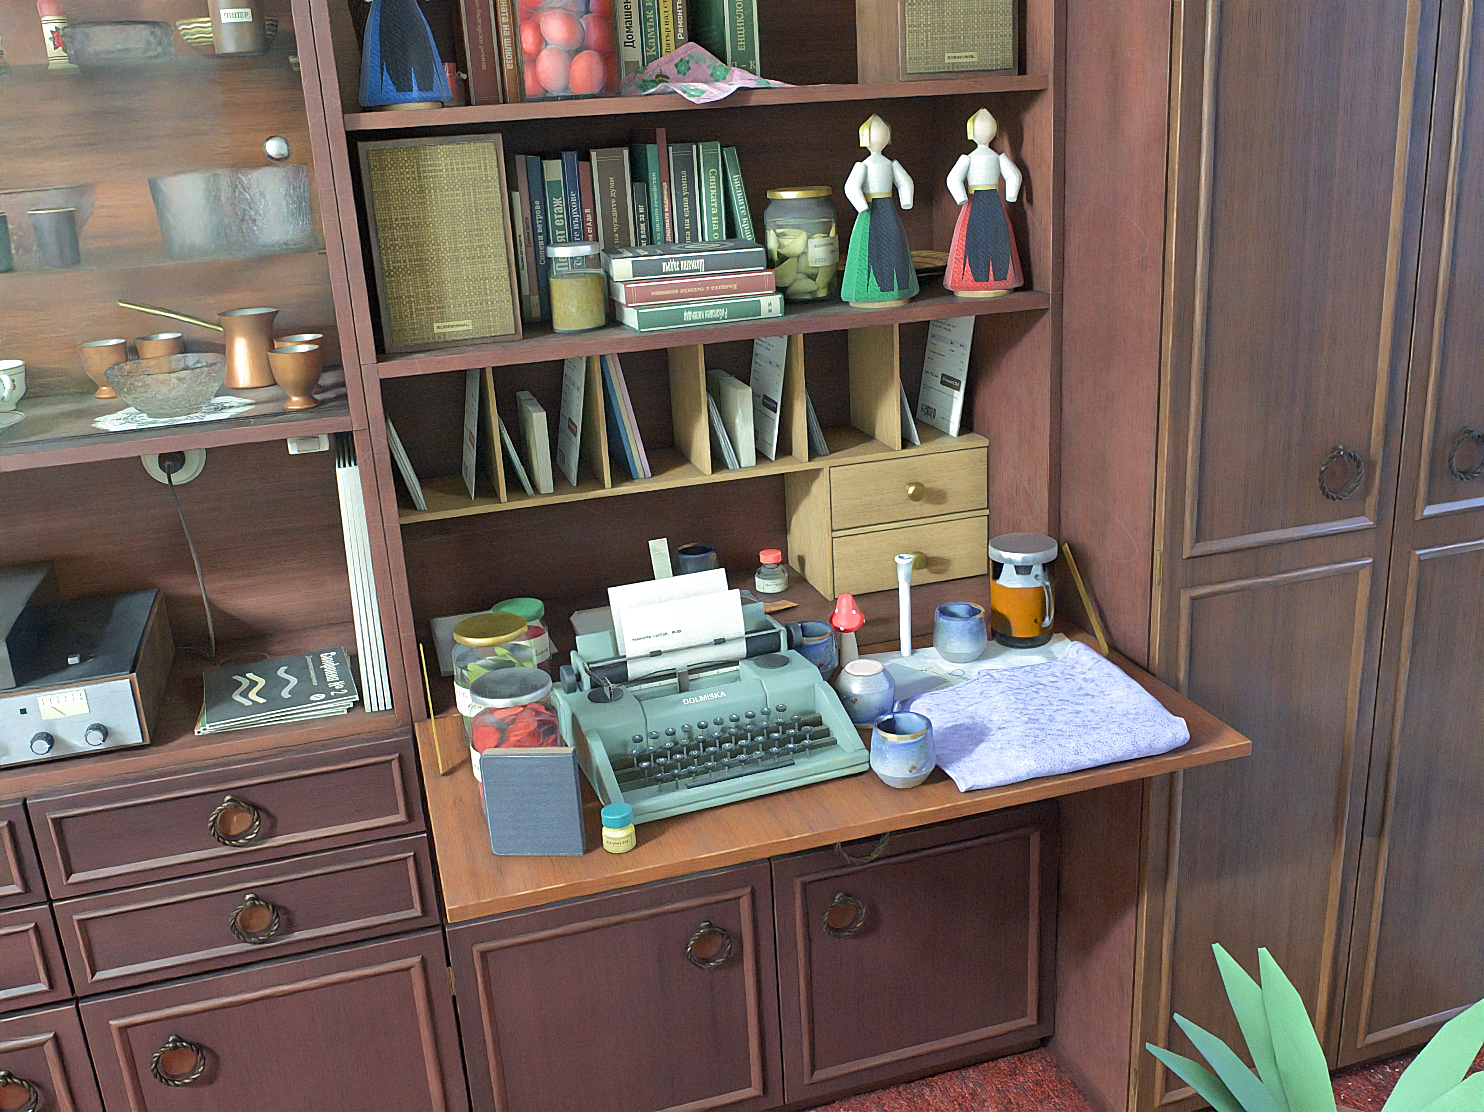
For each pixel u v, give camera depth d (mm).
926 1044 2066
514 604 1776
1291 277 1600
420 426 1964
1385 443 1711
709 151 1801
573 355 1627
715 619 1626
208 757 1638
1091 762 1470
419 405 1955
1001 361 1948
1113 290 1674
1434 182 1620
